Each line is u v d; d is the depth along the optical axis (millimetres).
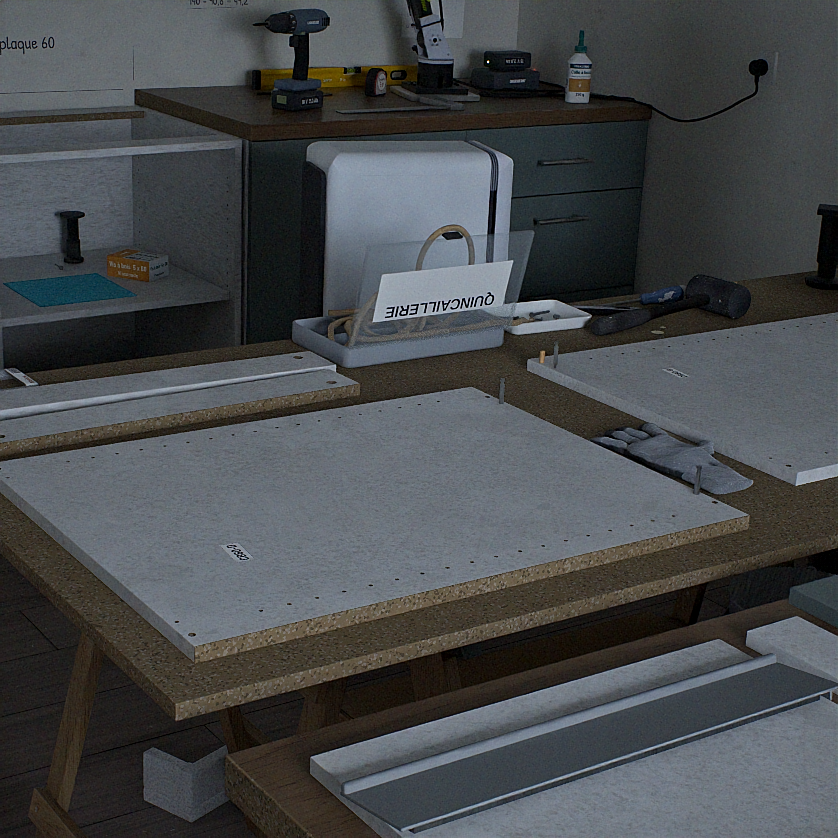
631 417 2333
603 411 2353
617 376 2459
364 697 2561
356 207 2952
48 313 3660
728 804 1296
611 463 2092
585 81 4365
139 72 4244
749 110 4146
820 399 2395
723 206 4267
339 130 3898
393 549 1796
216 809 2721
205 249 3976
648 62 4425
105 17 4151
